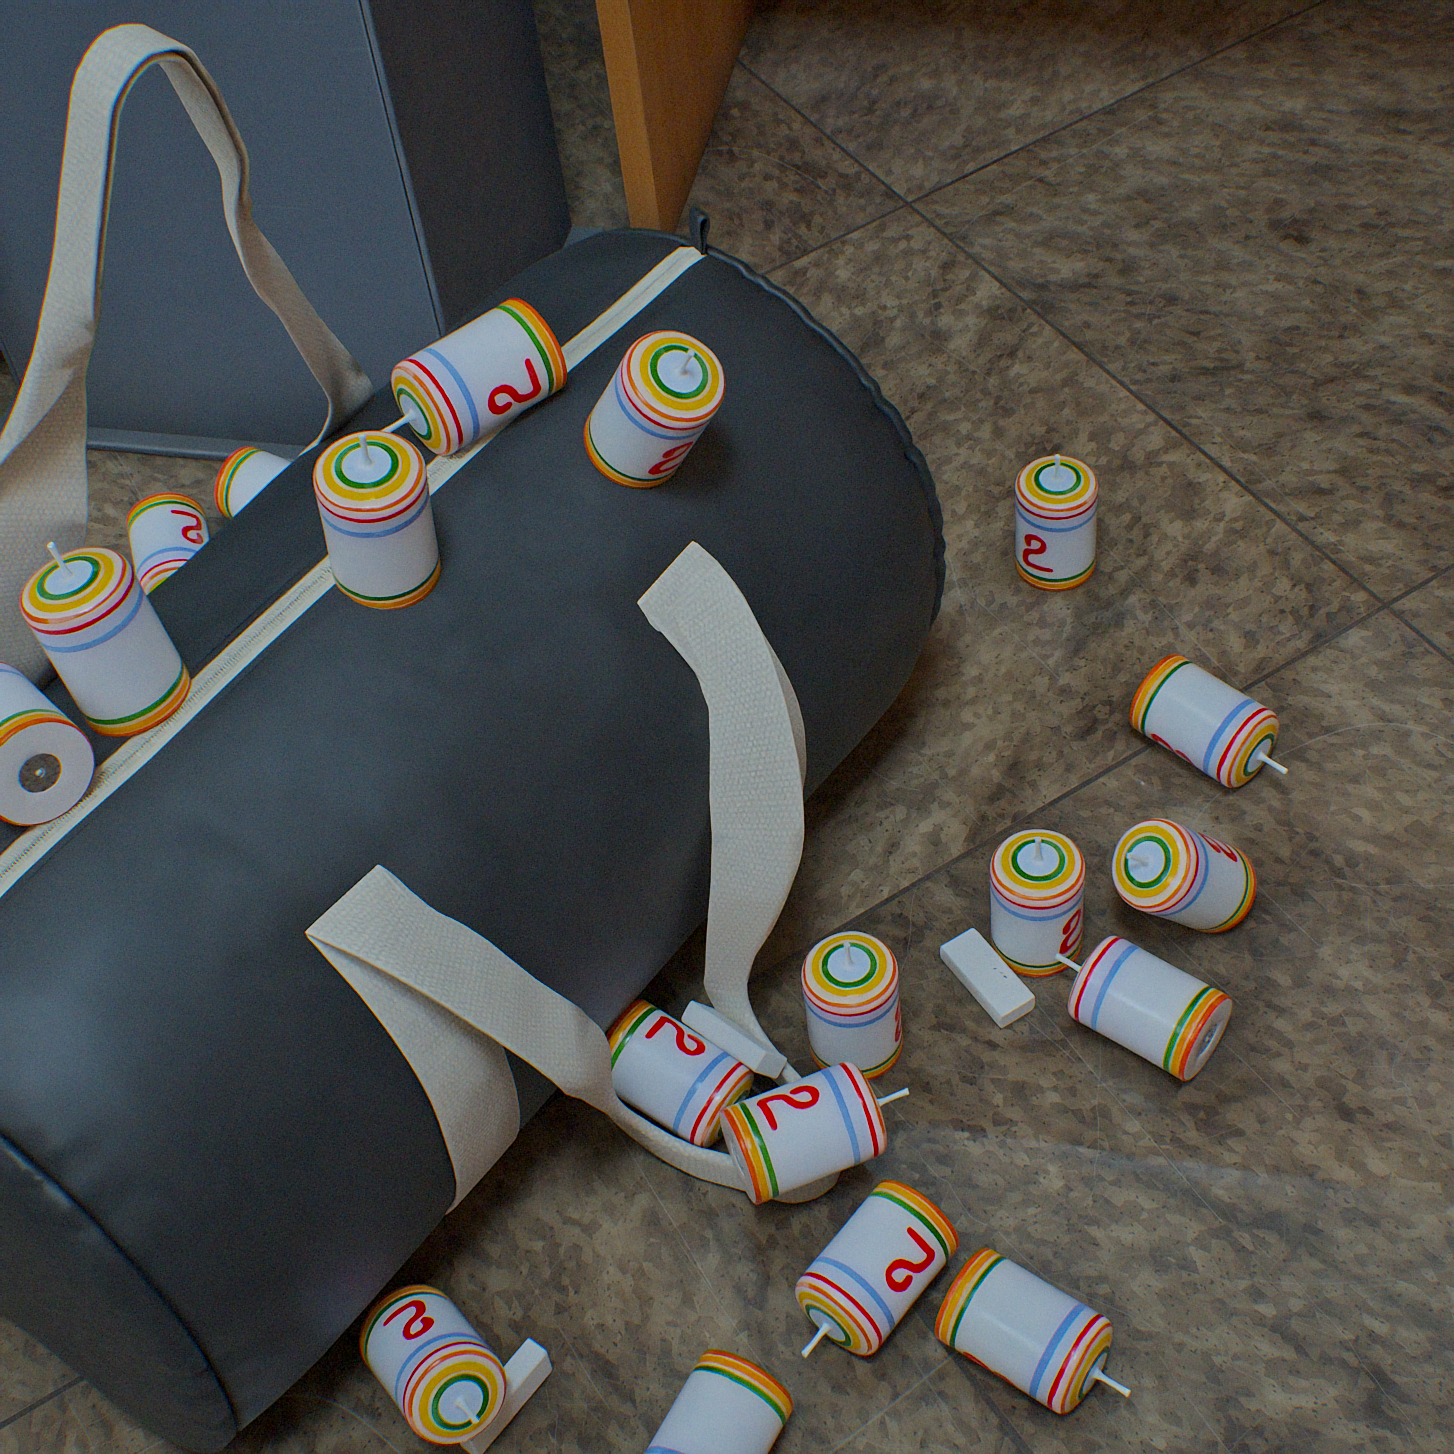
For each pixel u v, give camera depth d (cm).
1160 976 98.6
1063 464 115.5
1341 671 113.4
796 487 96.1
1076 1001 99.6
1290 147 139.2
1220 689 108.3
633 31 125.7
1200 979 103.0
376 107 109.9
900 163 141.3
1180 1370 91.7
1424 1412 89.9
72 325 77.4
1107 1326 89.7
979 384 128.4
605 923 91.3
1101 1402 91.2
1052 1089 100.1
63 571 81.7
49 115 114.4
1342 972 102.6
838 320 132.7
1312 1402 90.5
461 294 121.6
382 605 87.5
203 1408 84.2
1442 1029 100.4
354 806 84.4
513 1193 99.1
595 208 141.0
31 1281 83.3
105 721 84.1
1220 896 101.2
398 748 85.6
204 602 89.2
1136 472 123.1
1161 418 125.5
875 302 133.4
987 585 118.9
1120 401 126.6
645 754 90.9
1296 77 143.4
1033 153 140.8
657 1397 92.8
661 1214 97.9
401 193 113.6
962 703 114.1
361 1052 83.3
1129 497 122.0
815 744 100.2
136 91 112.1
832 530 97.0
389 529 84.3
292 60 108.8
